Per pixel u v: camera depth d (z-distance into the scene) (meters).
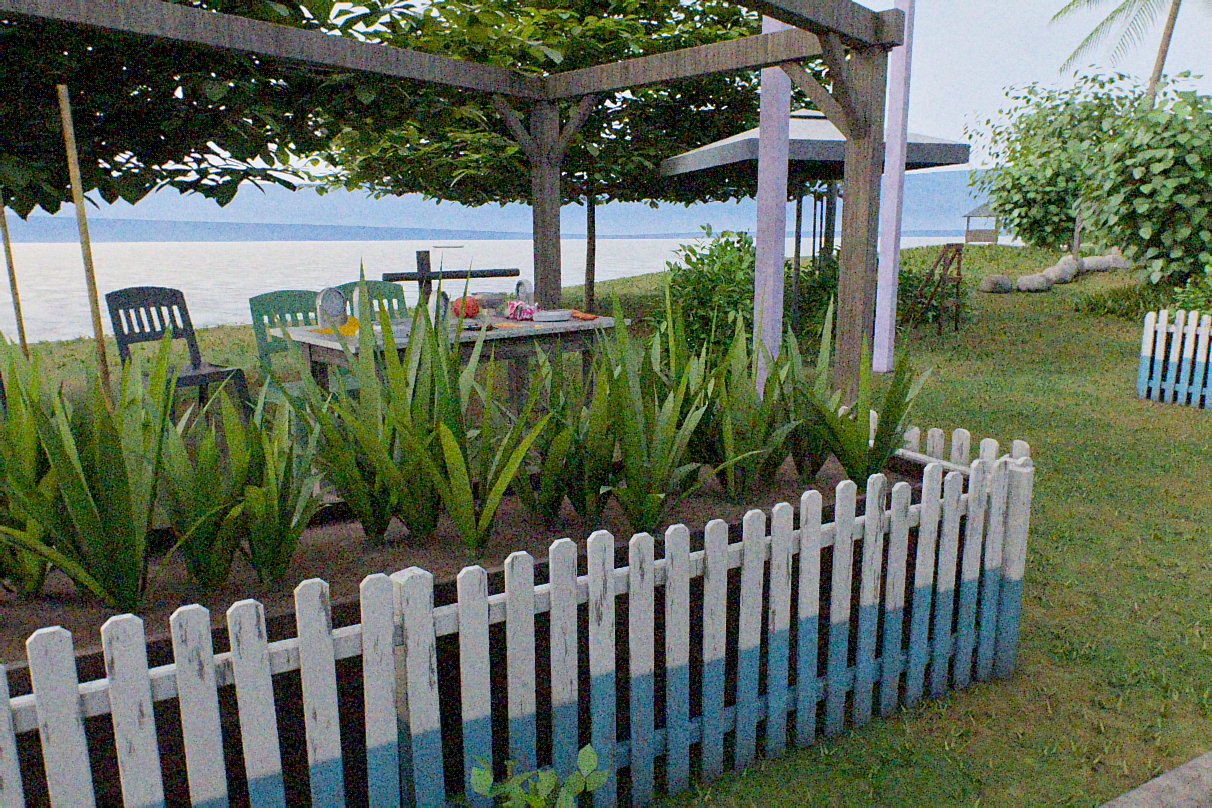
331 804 1.188
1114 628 2.118
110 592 1.259
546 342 2.736
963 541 1.905
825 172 8.396
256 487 1.181
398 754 1.330
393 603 1.250
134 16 2.949
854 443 1.773
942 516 1.723
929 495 1.679
